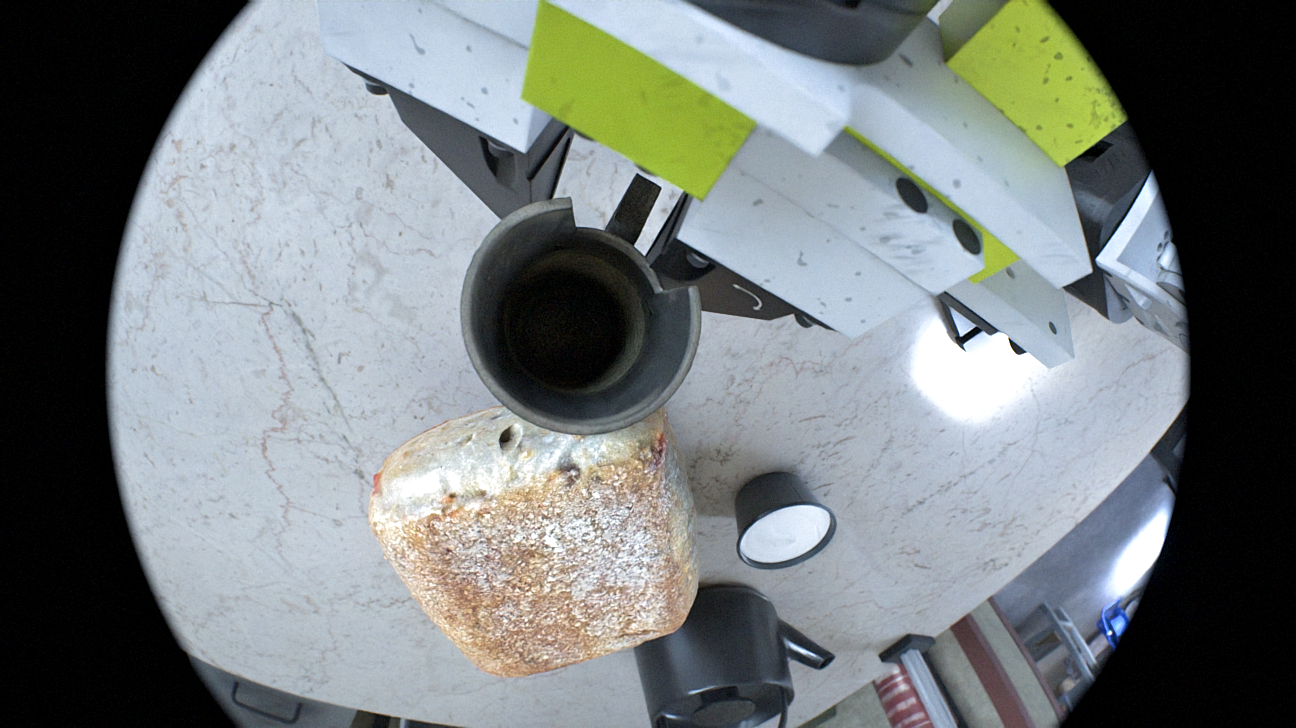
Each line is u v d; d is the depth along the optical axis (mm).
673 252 99
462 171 109
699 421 335
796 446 361
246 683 665
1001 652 1099
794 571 458
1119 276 198
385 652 458
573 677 528
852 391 337
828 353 316
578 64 53
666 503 237
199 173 204
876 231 71
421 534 204
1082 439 414
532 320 163
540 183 108
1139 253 200
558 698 557
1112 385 379
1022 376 354
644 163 63
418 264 249
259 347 261
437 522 203
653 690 405
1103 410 396
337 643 442
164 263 224
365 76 81
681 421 332
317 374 276
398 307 260
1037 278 95
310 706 717
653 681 408
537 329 163
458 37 66
